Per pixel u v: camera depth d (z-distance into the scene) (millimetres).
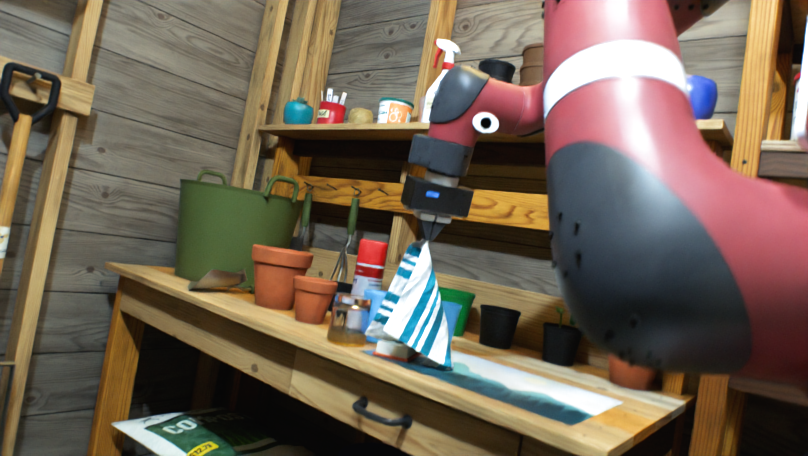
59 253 1567
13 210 1342
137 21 1671
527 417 723
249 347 1151
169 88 1774
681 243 294
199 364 1947
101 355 1689
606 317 314
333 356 938
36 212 1484
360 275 1170
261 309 1228
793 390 726
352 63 2057
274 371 1090
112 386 1564
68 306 1600
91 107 1595
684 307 292
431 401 843
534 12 1591
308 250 1892
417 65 1853
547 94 407
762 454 1093
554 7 433
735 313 292
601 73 363
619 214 312
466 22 1744
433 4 1724
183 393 1924
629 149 328
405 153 1653
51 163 1465
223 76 1922
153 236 1784
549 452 719
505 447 755
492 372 972
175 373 1893
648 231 301
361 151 1773
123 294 1552
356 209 1746
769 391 743
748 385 760
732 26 1249
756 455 1100
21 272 1492
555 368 1121
